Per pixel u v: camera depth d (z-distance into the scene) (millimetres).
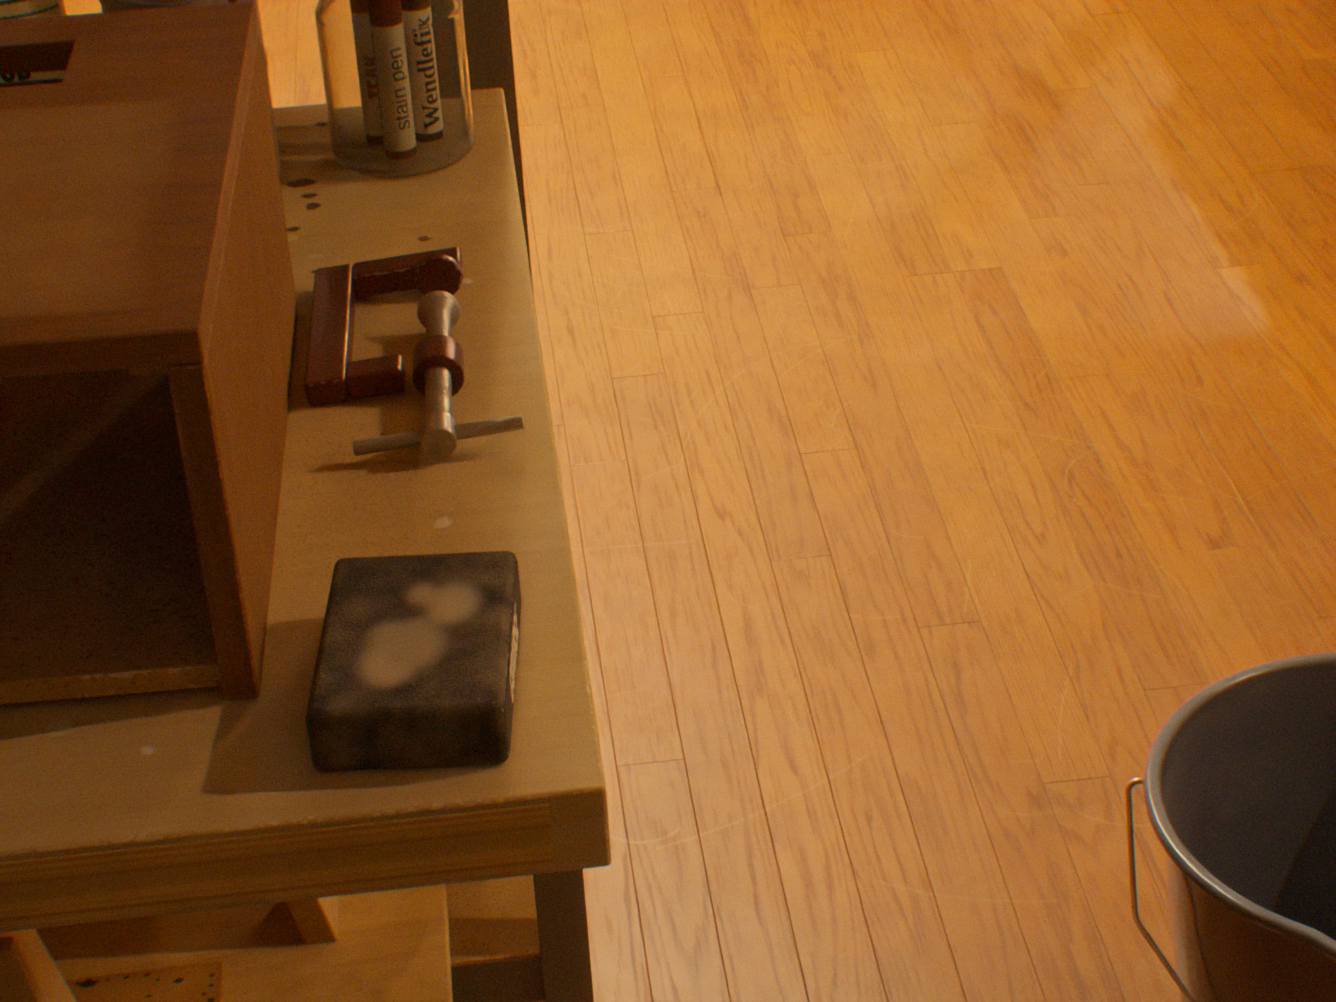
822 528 2456
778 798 2108
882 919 1976
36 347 845
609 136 3256
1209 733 1748
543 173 3171
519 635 951
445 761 882
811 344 2764
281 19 3659
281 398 1077
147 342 847
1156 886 1993
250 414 965
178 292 869
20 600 962
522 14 3630
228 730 910
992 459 2545
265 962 1521
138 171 956
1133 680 2222
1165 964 1669
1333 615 2290
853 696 2222
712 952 1954
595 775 878
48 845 860
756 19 3571
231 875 873
